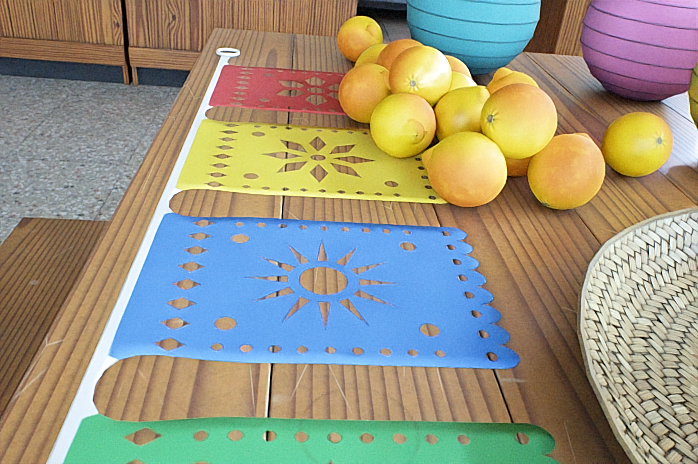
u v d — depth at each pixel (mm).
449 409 327
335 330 373
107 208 1939
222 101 697
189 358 342
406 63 602
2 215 1849
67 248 936
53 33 2773
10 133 2350
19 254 911
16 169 2106
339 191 533
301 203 508
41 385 316
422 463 295
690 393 355
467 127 593
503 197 552
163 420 303
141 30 2789
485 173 494
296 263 431
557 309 414
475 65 834
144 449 288
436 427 315
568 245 489
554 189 513
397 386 338
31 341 758
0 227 1793
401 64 605
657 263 448
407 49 617
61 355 335
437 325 387
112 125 2506
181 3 2743
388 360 355
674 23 746
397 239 472
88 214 1900
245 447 294
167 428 299
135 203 483
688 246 471
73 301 375
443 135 609
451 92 607
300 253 443
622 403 320
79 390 315
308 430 306
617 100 843
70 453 282
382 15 4863
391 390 335
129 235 443
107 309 371
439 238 479
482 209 529
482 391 341
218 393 322
